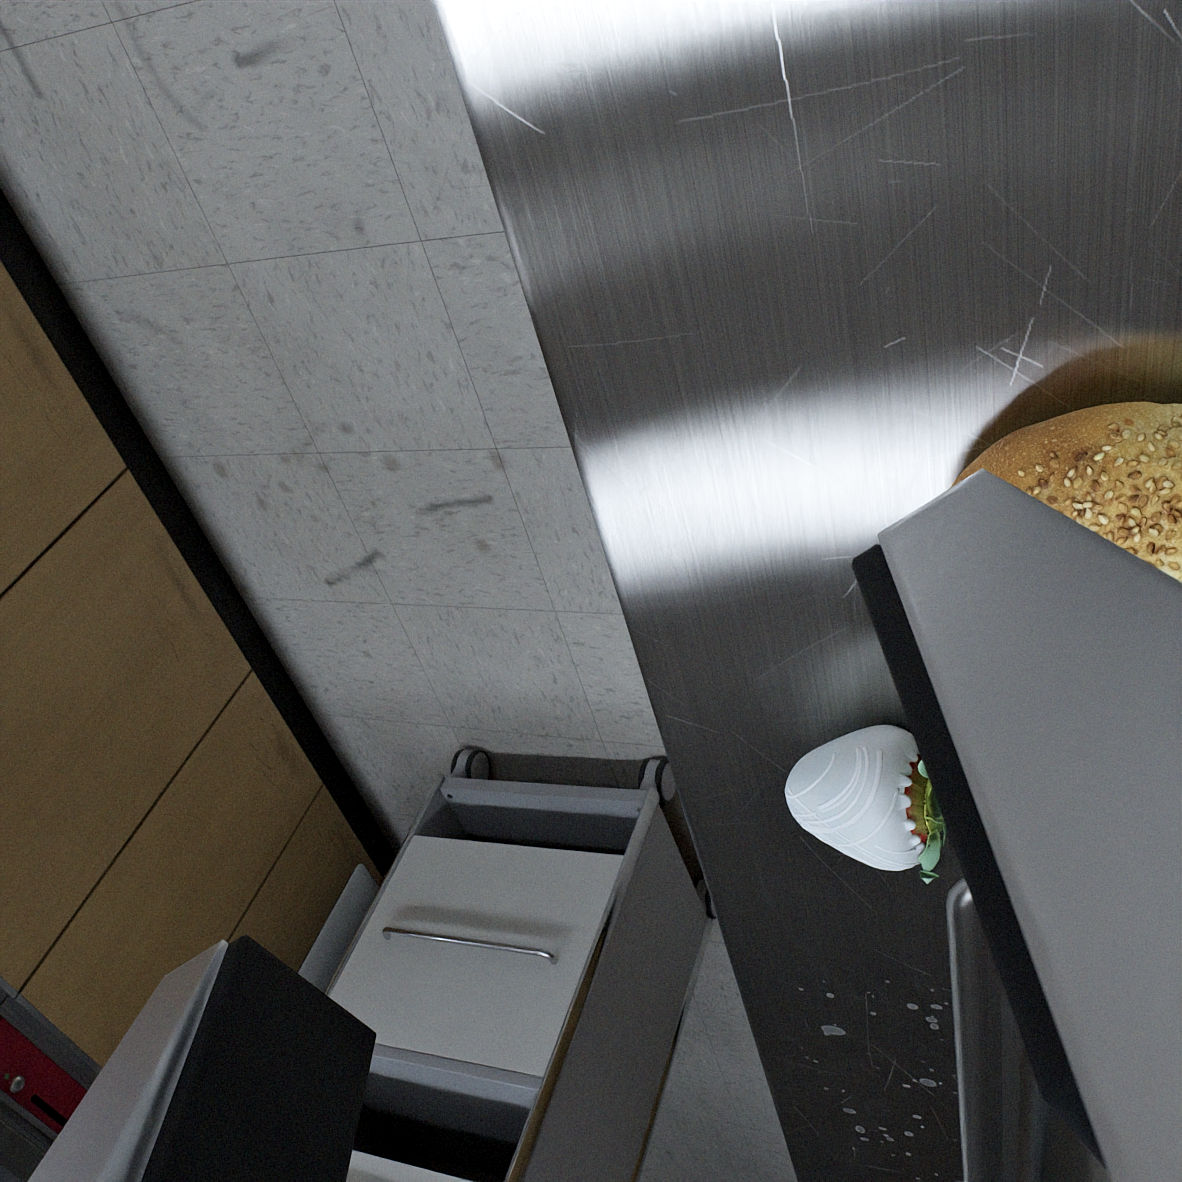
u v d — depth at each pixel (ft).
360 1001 5.542
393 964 5.650
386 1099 5.683
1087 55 0.604
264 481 5.732
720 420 0.856
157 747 5.717
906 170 0.680
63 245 5.055
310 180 4.383
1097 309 0.700
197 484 5.929
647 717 6.033
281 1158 0.220
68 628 5.177
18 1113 5.018
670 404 0.861
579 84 0.710
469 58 0.722
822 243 0.731
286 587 6.302
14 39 4.371
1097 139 0.632
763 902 1.308
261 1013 0.236
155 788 5.715
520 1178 4.626
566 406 0.896
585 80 0.707
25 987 5.032
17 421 4.876
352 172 4.295
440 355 4.780
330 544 5.908
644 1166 11.000
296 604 6.383
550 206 0.777
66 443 5.121
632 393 0.865
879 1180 1.763
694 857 6.832
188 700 5.906
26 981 5.047
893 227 0.707
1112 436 0.690
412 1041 5.269
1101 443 0.693
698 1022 8.383
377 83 4.003
